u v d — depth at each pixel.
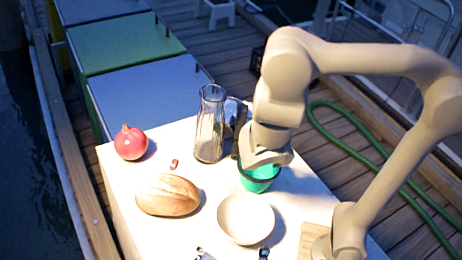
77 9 1.716
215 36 2.994
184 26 3.066
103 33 1.564
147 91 1.297
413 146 0.487
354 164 2.103
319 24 3.171
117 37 1.549
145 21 1.680
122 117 1.184
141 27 1.634
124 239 1.049
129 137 0.854
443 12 2.745
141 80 1.340
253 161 0.640
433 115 0.426
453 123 0.424
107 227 1.478
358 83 2.807
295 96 0.454
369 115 2.288
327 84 2.553
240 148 0.700
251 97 2.448
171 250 0.741
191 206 0.784
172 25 3.058
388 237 1.754
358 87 2.790
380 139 2.263
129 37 1.558
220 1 2.987
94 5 1.763
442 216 1.884
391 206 1.902
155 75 1.372
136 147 0.855
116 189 0.834
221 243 0.768
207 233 0.782
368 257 0.778
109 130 1.136
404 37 3.174
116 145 0.858
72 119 2.097
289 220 0.831
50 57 2.321
